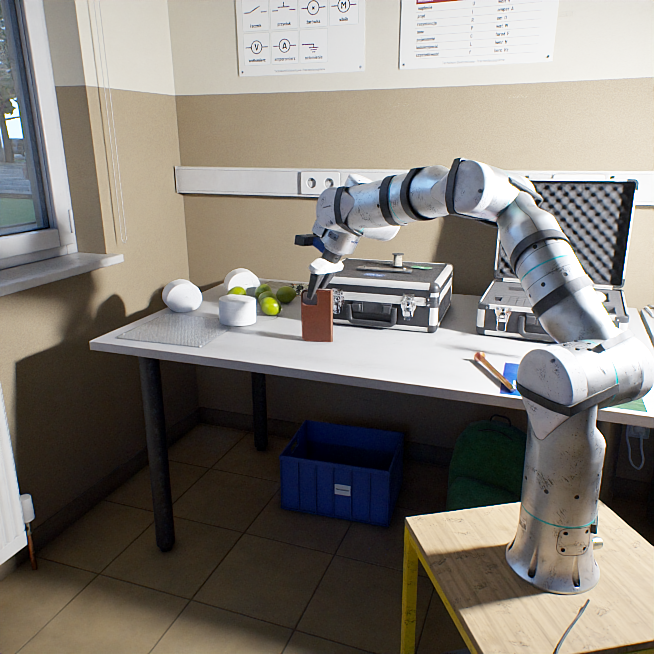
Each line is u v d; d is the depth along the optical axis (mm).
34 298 1899
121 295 2280
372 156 2260
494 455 1948
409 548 1255
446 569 1109
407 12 2078
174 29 2395
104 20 2070
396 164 2238
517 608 1020
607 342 994
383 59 2152
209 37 2354
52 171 2050
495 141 2098
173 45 2415
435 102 2131
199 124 2471
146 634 1676
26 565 1951
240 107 2389
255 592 1821
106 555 1989
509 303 1771
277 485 2371
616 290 1905
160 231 2467
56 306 1986
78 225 2190
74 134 2087
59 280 1987
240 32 2300
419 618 1721
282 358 1606
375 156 2256
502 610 1015
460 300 2162
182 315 2001
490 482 1966
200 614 1741
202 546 2025
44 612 1760
